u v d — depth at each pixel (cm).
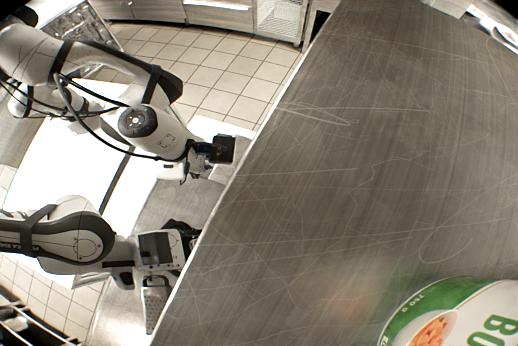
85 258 37.3
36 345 149.7
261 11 159.2
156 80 47.7
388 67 19.2
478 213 17.4
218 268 16.9
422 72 19.2
